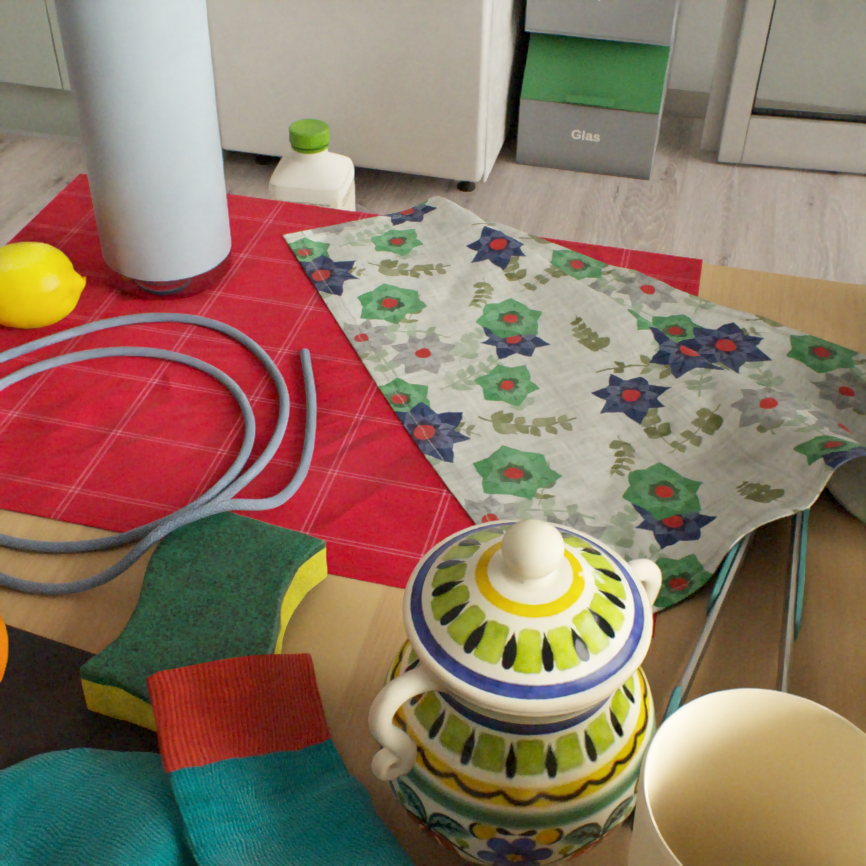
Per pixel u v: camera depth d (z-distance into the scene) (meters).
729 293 0.722
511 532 0.356
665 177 2.430
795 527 0.542
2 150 2.491
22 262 0.649
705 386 0.624
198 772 0.415
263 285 0.722
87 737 0.461
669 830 0.373
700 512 0.563
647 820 0.307
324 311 0.701
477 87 2.122
